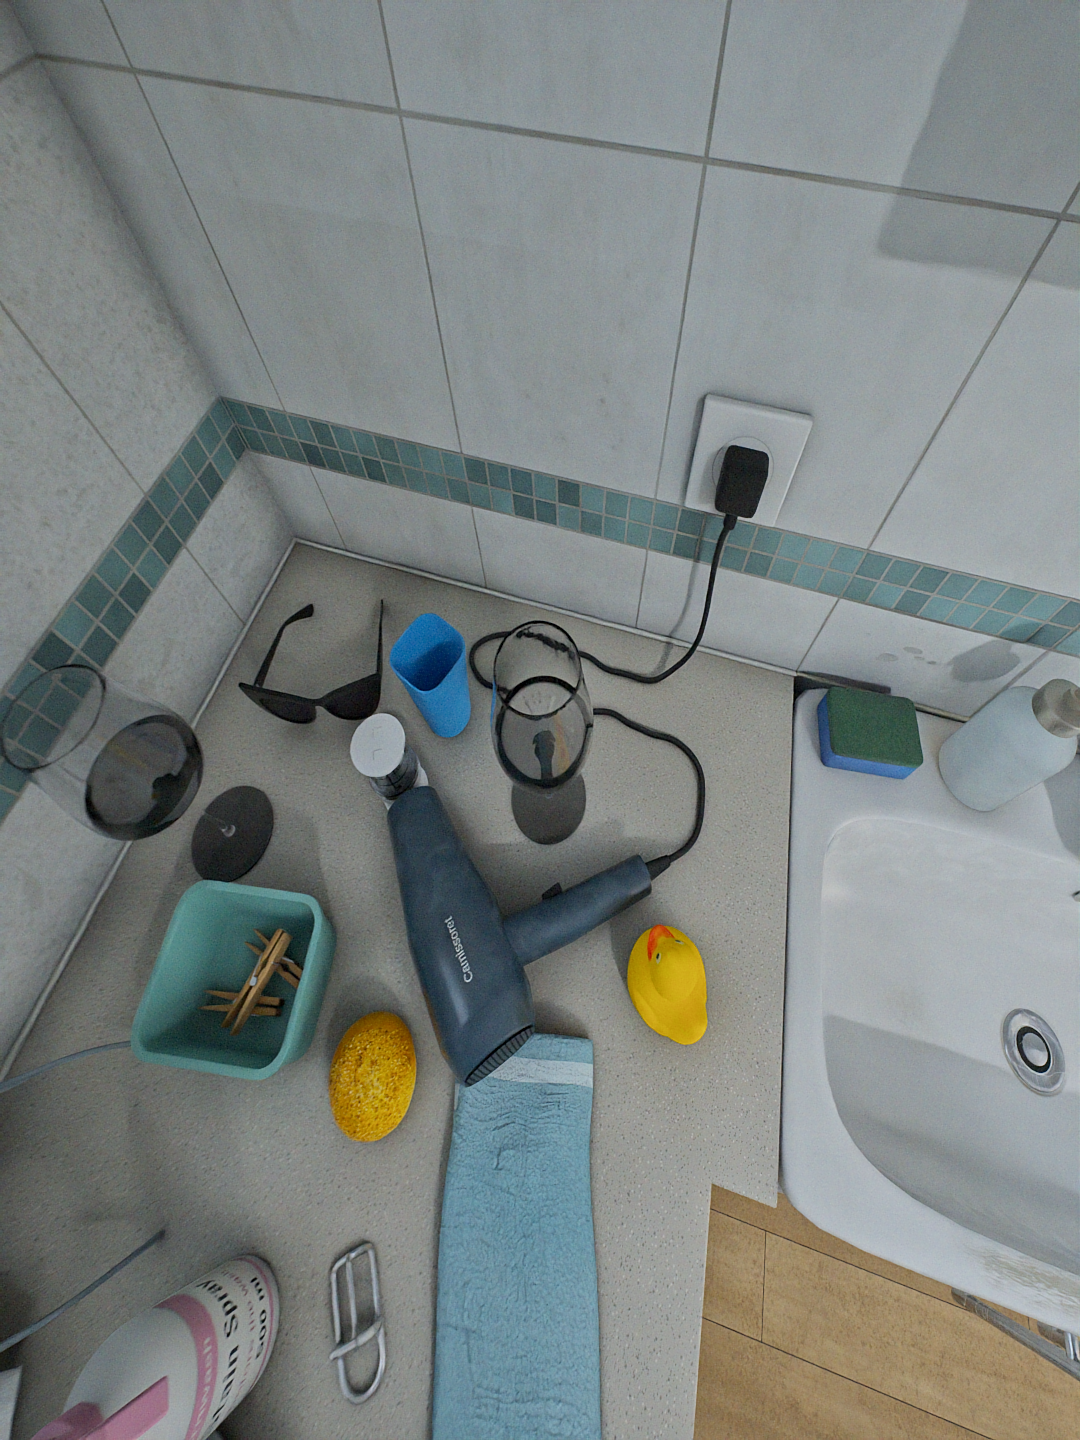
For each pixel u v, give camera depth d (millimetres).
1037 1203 501
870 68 248
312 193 356
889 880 606
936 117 254
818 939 472
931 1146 522
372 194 346
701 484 428
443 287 378
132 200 394
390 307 400
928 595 459
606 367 389
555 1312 362
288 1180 398
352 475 546
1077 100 238
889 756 509
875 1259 1077
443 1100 420
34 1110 415
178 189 379
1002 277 290
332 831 508
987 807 509
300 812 515
